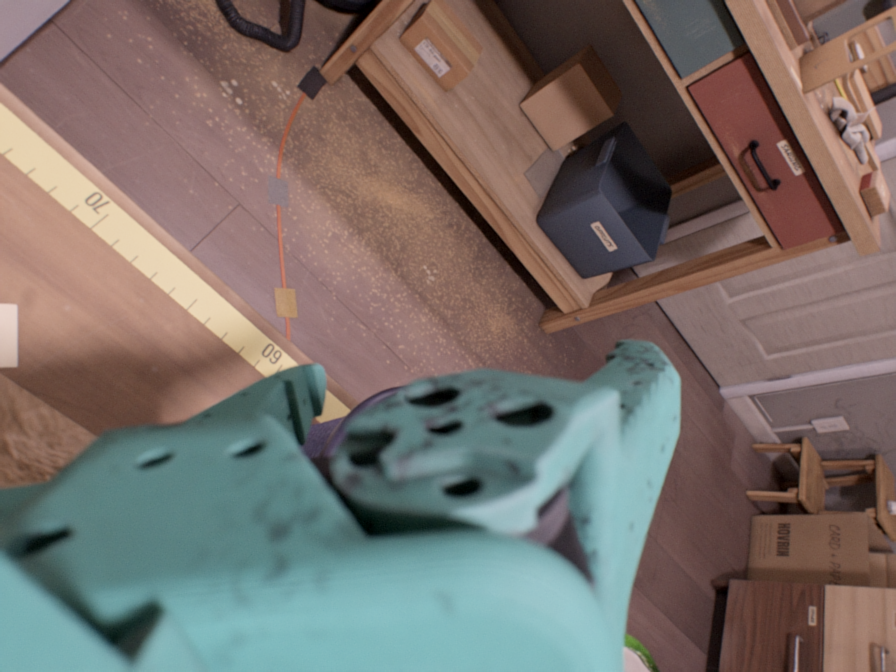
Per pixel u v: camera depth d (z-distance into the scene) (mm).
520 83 1745
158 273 262
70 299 237
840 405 2382
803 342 2241
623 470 67
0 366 217
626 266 1612
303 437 118
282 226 1312
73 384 231
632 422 79
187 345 264
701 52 1103
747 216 1961
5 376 218
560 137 1724
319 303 1329
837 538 2218
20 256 229
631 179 1768
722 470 2429
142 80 1176
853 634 1744
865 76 1524
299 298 1298
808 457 2495
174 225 1151
